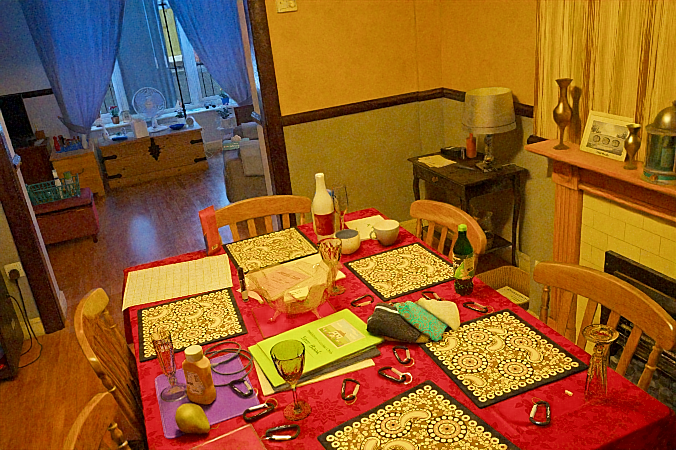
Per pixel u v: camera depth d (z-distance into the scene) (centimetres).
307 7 334.0
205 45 648.0
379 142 379.0
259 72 334.9
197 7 625.6
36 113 618.2
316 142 362.3
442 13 361.7
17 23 586.4
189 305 192.4
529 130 311.4
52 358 310.1
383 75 365.2
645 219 205.4
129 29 637.1
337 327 167.7
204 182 581.0
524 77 305.2
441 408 134.2
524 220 333.8
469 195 308.7
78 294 377.8
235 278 208.2
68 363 304.0
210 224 223.3
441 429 128.1
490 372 144.4
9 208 305.8
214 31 645.9
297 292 179.8
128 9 630.0
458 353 152.9
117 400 166.4
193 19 628.9
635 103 199.3
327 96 355.5
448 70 370.4
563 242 244.0
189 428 132.4
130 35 639.2
